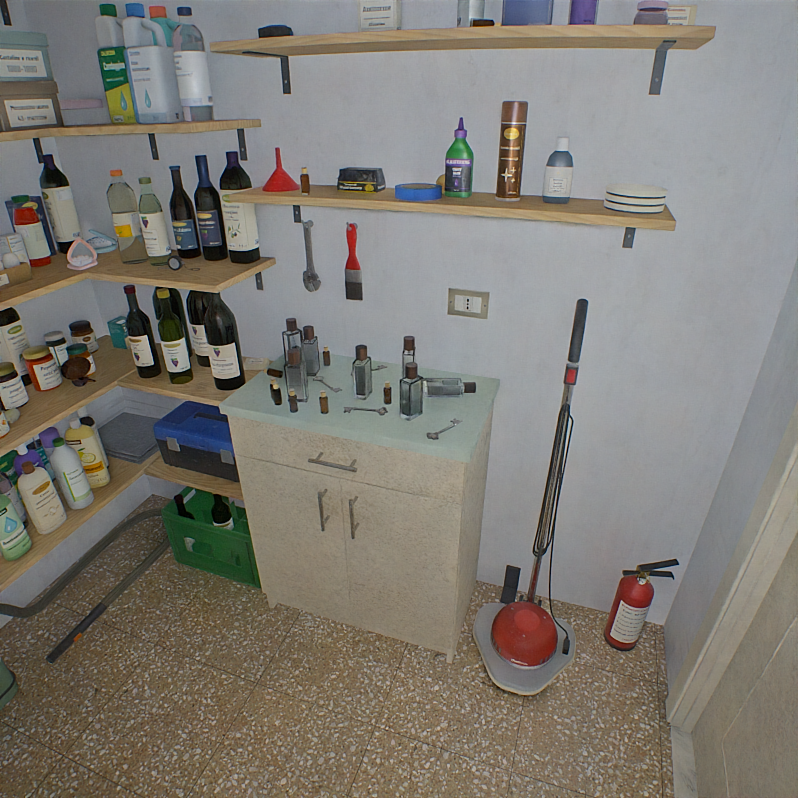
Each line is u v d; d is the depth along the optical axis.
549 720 1.521
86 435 1.686
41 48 1.283
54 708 1.532
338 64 1.304
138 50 1.217
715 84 1.073
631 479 1.580
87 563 2.028
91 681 1.615
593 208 1.142
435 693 1.601
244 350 1.841
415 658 1.707
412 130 1.323
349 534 1.525
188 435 1.776
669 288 1.297
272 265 1.618
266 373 1.599
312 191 1.353
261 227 1.594
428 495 1.356
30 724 1.484
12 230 1.614
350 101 1.338
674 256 1.259
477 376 1.579
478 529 1.773
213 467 1.811
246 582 1.953
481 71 1.210
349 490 1.441
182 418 1.848
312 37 1.091
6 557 1.466
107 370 1.758
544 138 1.234
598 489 1.634
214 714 1.536
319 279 1.613
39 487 1.519
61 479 1.612
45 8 1.480
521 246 1.371
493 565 1.929
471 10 1.053
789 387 1.113
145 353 1.656
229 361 1.578
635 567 1.726
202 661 1.690
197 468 1.845
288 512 1.568
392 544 1.485
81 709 1.533
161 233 1.506
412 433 1.311
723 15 1.012
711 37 0.876
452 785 1.369
